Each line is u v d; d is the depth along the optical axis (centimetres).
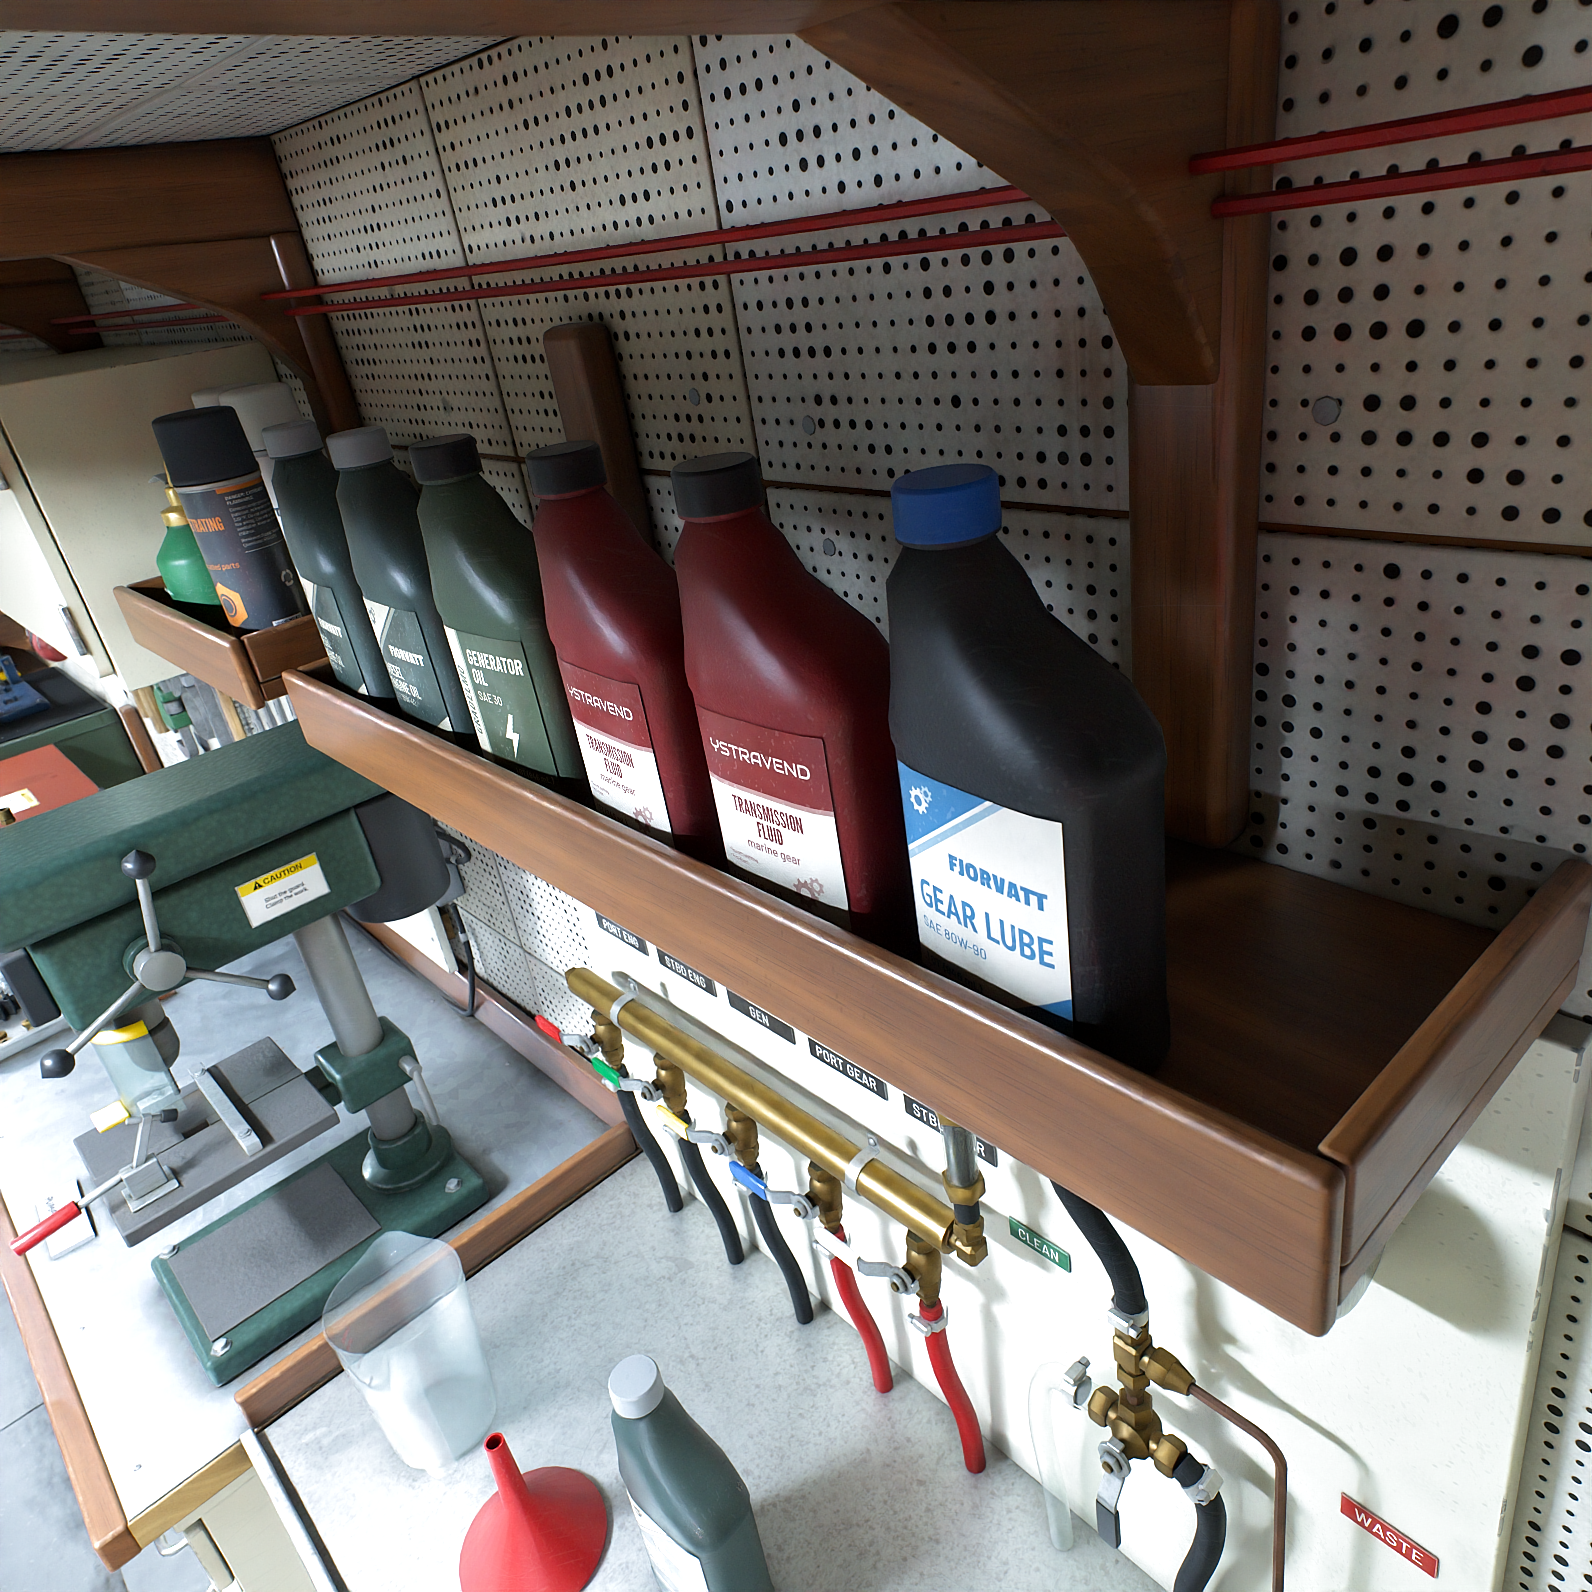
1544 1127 48.5
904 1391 102.6
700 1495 81.2
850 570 69.2
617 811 61.8
